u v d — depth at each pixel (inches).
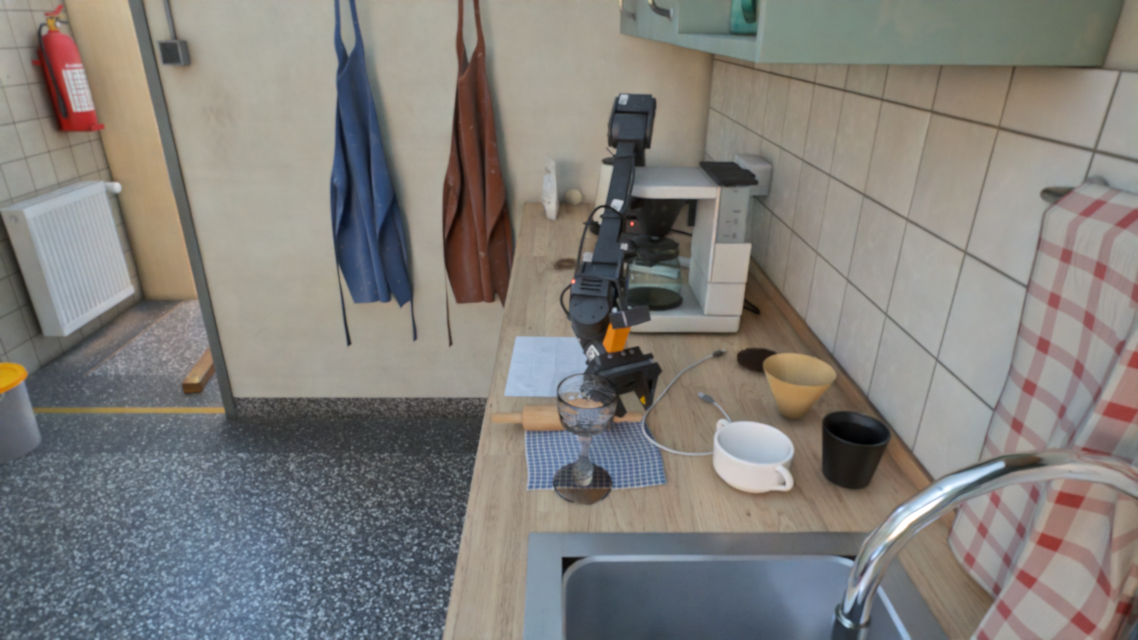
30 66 119.59
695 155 91.66
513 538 32.97
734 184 49.45
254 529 84.47
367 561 79.66
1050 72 27.23
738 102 74.27
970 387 32.46
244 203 93.51
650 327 54.13
